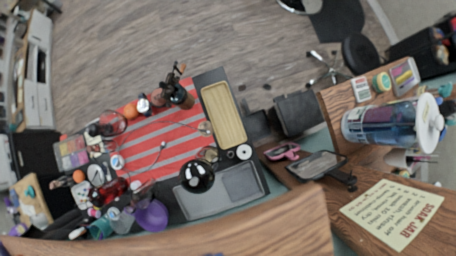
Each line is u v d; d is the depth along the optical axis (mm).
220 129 570
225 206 559
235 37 1481
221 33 1483
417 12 882
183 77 1469
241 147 510
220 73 581
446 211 90
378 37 1490
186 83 578
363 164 420
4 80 855
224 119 571
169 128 573
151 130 573
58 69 1478
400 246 115
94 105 1462
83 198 561
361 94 489
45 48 1357
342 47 948
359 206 253
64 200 723
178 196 558
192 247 131
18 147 774
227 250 131
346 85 509
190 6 1494
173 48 1478
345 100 507
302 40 1481
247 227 132
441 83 626
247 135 574
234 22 1487
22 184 543
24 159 811
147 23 1489
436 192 135
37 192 542
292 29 1485
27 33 994
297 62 1473
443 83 598
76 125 1455
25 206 536
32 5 1180
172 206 565
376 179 297
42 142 1080
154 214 559
